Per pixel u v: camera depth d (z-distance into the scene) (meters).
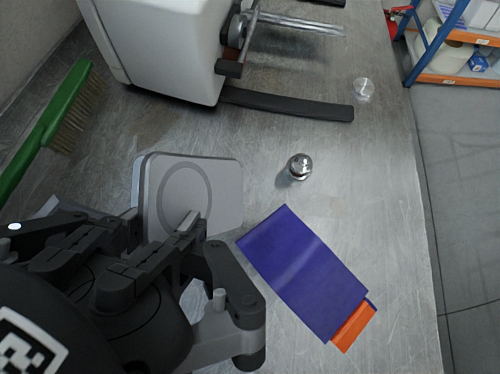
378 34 0.629
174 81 0.339
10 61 0.241
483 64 1.496
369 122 0.430
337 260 0.193
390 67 0.547
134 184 0.174
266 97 0.421
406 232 0.278
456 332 0.480
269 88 0.452
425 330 0.169
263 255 0.186
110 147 0.291
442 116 1.347
